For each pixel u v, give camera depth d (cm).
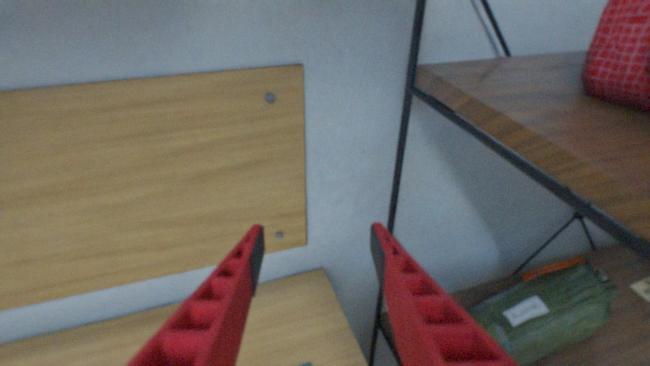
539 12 37.3
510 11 36.2
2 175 29.0
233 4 28.3
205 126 32.2
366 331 57.3
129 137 30.6
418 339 9.9
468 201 48.9
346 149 38.6
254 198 37.6
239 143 34.0
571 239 62.6
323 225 43.0
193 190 35.0
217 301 11.2
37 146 28.7
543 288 43.1
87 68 27.4
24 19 24.8
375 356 62.1
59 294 36.2
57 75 27.1
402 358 11.8
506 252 58.2
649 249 17.0
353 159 39.5
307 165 38.1
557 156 21.1
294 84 32.7
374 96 36.3
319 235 43.7
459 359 10.1
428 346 9.2
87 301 38.2
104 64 27.7
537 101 26.3
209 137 32.8
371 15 32.1
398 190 40.1
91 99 28.2
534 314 40.5
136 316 40.0
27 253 33.0
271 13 29.5
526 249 59.6
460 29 35.5
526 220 55.4
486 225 52.9
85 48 26.7
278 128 34.5
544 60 34.5
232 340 11.4
